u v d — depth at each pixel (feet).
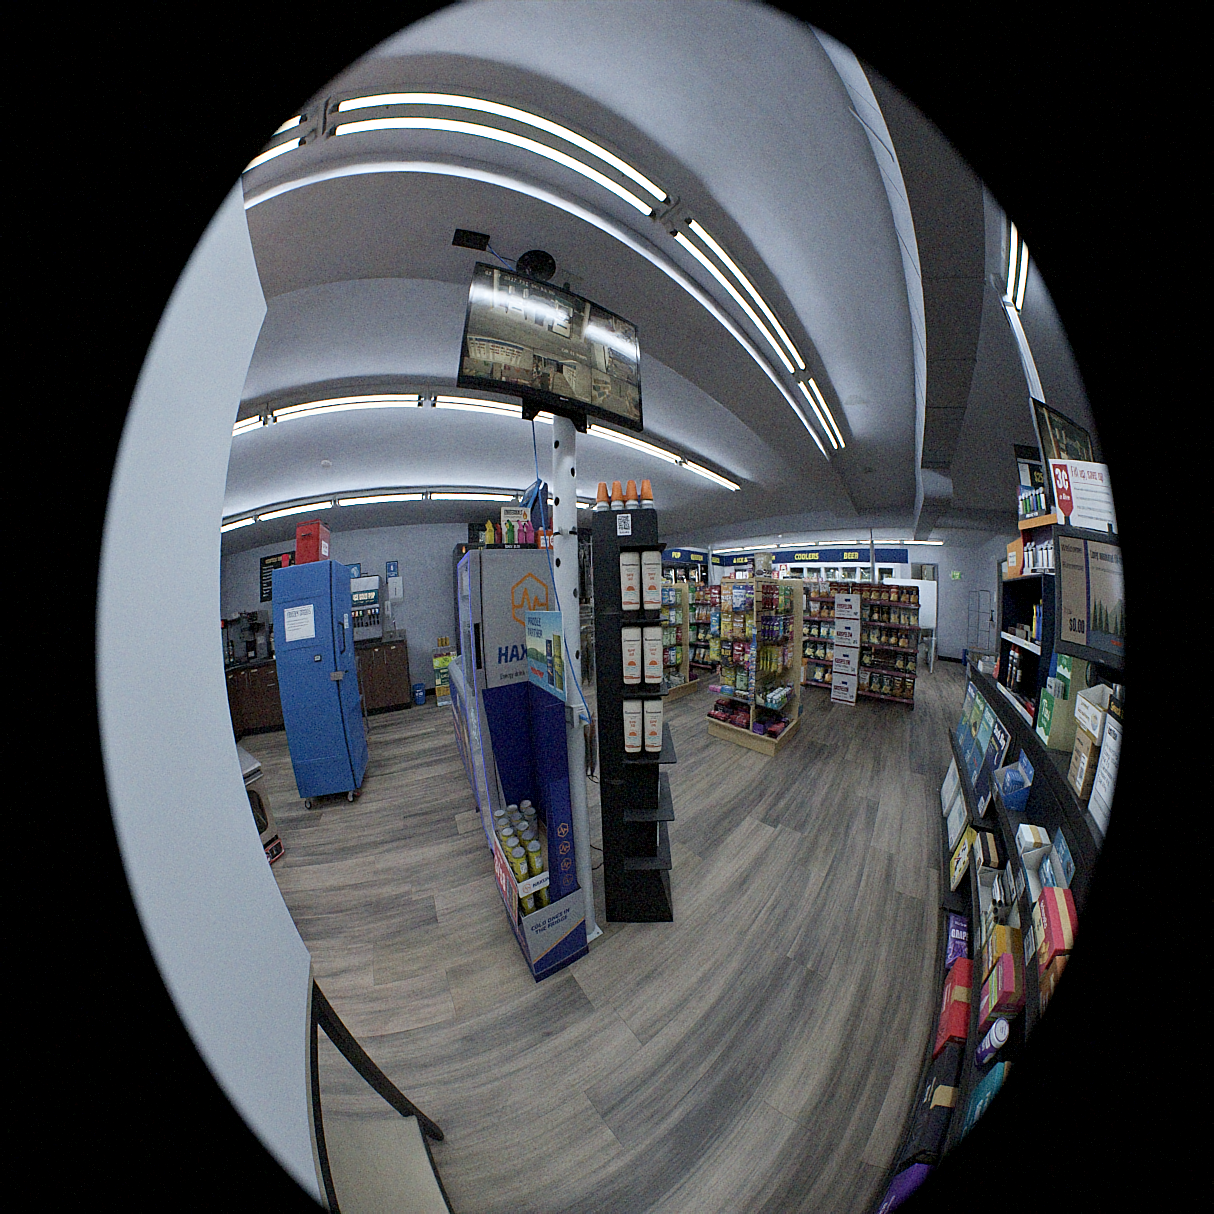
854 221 1.254
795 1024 2.059
